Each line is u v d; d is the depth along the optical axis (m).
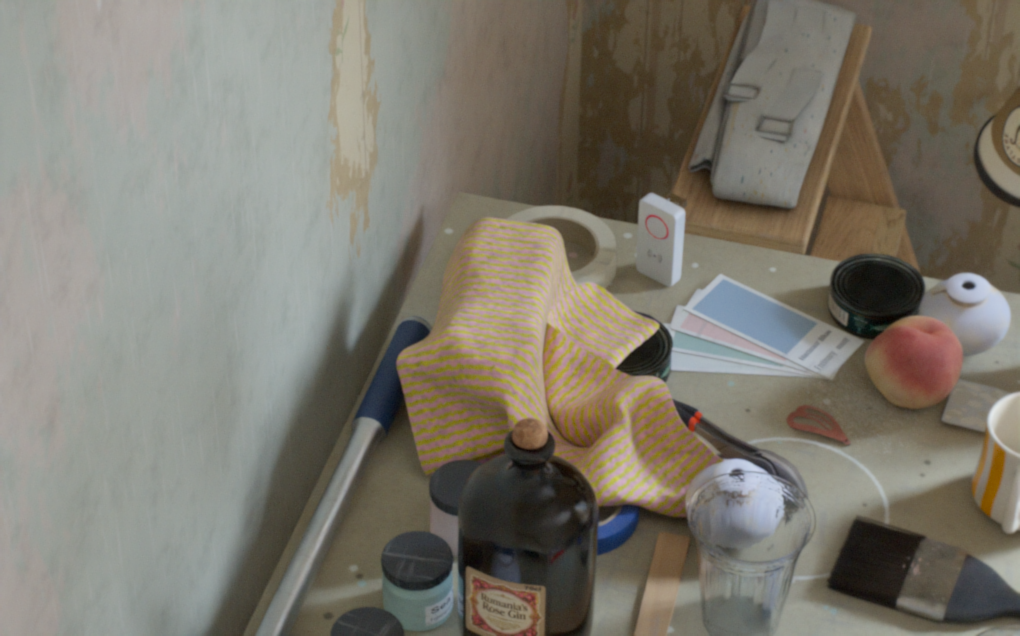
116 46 1.528
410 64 2.218
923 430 2.113
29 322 1.477
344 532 2.019
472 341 2.025
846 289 2.204
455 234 2.307
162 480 1.771
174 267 1.709
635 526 2.021
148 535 1.765
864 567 1.974
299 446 2.104
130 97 1.567
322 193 2.026
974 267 3.025
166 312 1.711
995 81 2.839
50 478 1.559
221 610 1.974
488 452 2.043
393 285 2.311
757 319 2.212
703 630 1.942
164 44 1.608
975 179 2.938
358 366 2.243
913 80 2.870
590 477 2.008
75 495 1.608
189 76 1.665
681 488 2.052
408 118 2.248
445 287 2.126
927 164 2.943
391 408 2.096
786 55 2.624
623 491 2.005
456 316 2.051
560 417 2.083
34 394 1.507
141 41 1.567
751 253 2.289
